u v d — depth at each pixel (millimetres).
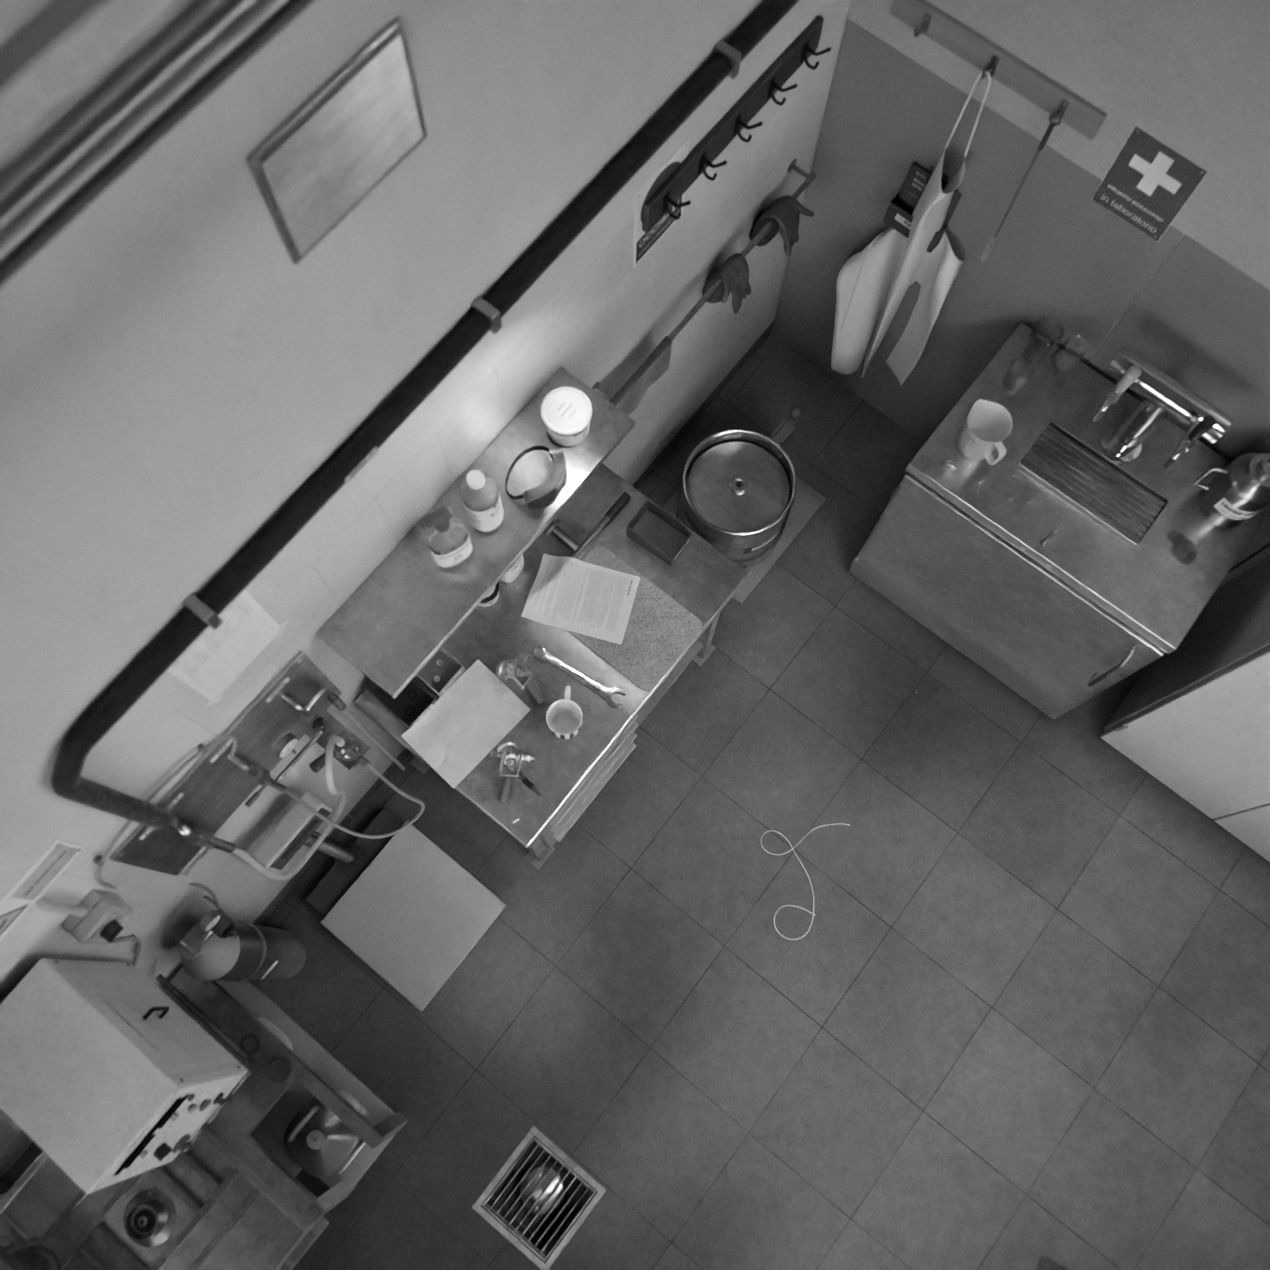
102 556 1855
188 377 1749
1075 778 4100
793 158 3458
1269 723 3252
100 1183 2417
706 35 2464
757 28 2553
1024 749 4126
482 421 2760
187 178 1491
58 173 1257
